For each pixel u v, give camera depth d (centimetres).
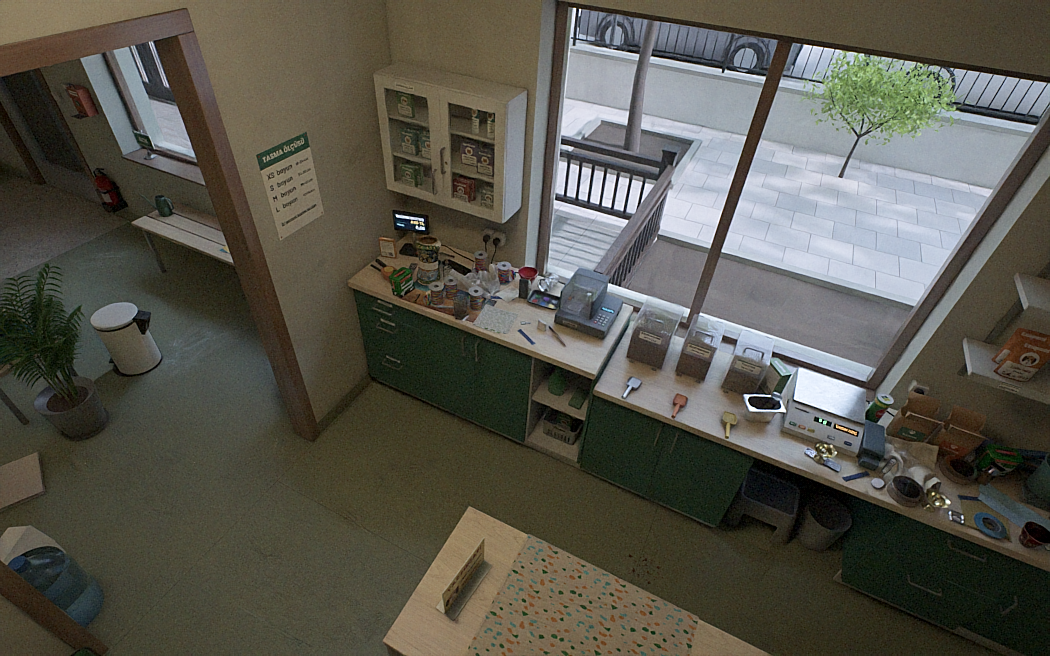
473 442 341.6
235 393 362.3
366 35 265.1
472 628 167.1
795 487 302.0
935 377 254.4
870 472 241.2
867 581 267.2
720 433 253.7
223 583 271.0
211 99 204.2
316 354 312.1
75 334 294.4
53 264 457.4
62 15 157.0
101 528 289.1
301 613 262.3
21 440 327.5
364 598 268.8
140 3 173.8
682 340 301.0
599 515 308.1
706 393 272.2
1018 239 208.7
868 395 287.1
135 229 502.3
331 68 252.4
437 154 279.5
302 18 229.5
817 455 243.8
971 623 255.5
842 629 268.2
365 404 360.4
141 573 272.8
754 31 222.3
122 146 451.4
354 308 330.1
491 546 186.9
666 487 294.5
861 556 262.5
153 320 411.7
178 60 192.9
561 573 180.9
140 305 423.7
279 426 343.9
